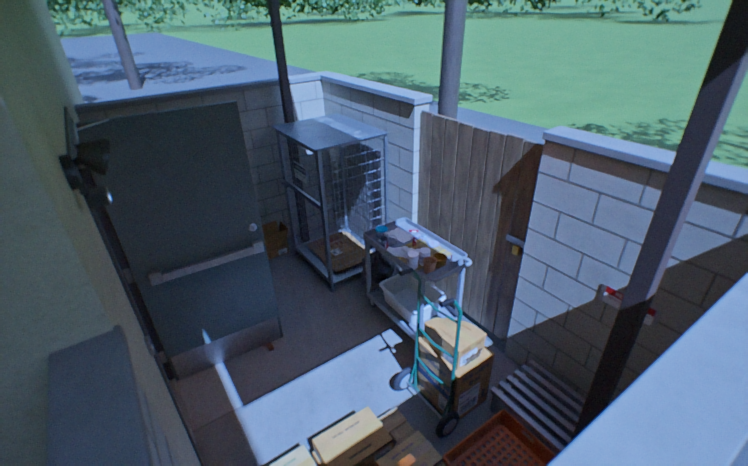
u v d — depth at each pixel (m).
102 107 3.368
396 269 3.991
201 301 2.951
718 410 0.776
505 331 3.268
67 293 0.924
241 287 3.078
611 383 1.820
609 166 2.119
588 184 2.245
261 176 4.448
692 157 1.299
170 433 1.422
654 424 0.755
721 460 0.694
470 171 3.035
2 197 0.788
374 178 4.118
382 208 4.172
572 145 2.238
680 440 0.727
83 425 0.788
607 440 0.731
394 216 4.027
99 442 0.757
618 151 2.046
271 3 3.490
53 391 0.860
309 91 4.370
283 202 4.739
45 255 0.869
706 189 1.797
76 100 4.393
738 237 1.754
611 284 2.318
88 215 1.419
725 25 1.137
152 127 2.317
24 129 0.841
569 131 2.335
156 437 1.063
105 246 1.595
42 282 0.886
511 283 3.044
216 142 2.535
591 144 2.149
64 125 1.802
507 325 3.226
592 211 2.275
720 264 1.842
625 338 1.693
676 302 2.053
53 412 0.816
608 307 2.379
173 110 2.336
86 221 1.299
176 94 3.644
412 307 3.520
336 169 4.766
